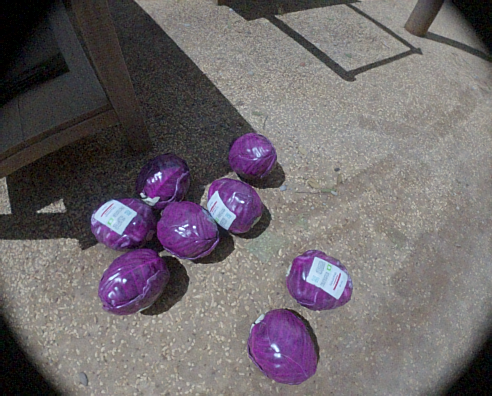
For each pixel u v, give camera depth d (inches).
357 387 19.88
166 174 22.57
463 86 46.56
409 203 29.95
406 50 49.62
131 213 20.53
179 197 23.85
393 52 48.08
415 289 24.76
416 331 22.66
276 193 28.40
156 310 21.28
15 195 24.42
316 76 39.90
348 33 49.19
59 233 23.27
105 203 21.04
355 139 34.00
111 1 46.68
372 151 33.33
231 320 21.65
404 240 27.35
